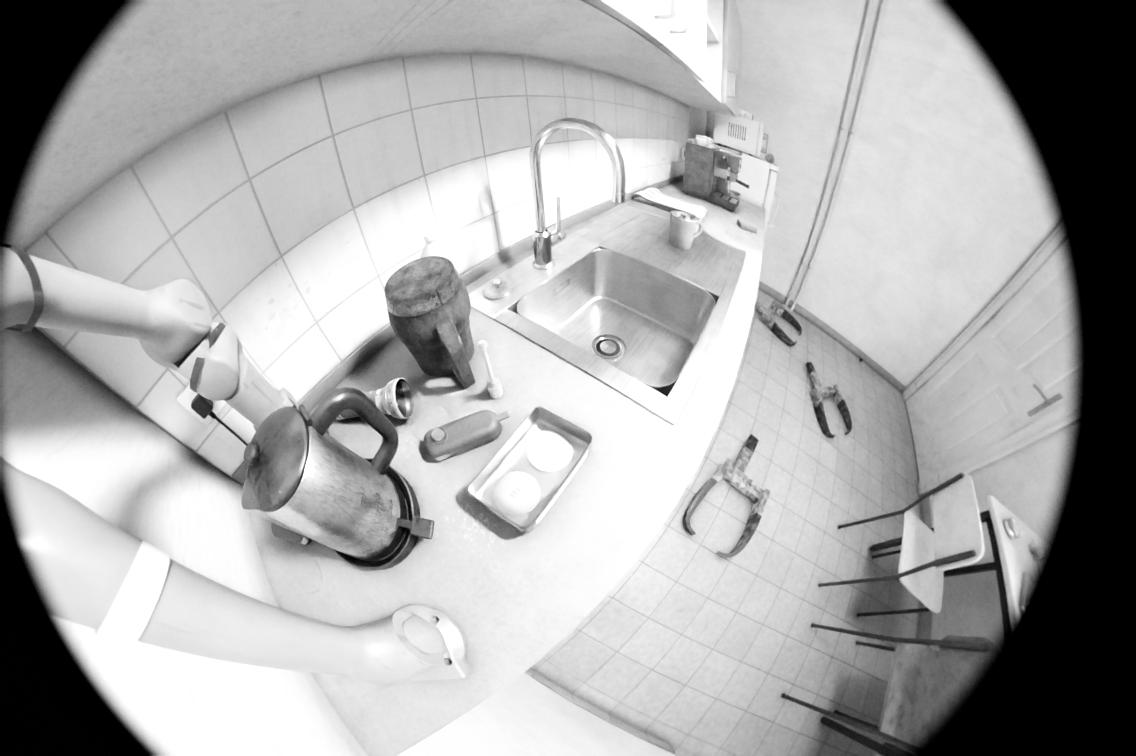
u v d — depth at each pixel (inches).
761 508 35.26
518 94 17.30
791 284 69.46
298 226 11.79
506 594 10.23
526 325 21.57
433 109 13.71
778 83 28.33
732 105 27.79
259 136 6.26
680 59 11.08
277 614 2.73
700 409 15.80
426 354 16.99
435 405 17.73
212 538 6.67
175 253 5.22
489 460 15.15
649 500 12.78
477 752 5.75
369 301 19.25
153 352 3.16
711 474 45.10
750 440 45.04
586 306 32.61
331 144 10.28
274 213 9.90
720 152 33.50
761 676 14.57
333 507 7.81
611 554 11.21
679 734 11.63
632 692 19.78
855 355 56.14
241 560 7.88
